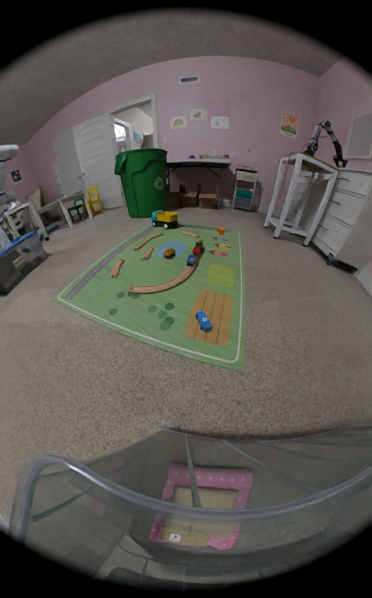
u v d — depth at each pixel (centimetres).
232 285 55.0
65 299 50.5
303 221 103.9
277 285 56.2
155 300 49.5
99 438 19.6
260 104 60.9
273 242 93.9
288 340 37.1
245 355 35.2
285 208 78.4
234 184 173.3
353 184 33.5
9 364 26.6
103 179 190.0
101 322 42.6
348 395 19.9
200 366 33.7
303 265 71.1
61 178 189.2
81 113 78.5
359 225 41.8
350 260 61.2
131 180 105.3
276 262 71.0
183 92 67.0
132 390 29.0
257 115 77.1
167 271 62.0
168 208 181.0
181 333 40.2
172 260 68.8
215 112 89.3
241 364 32.9
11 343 32.8
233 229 107.4
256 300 49.8
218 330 40.6
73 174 185.1
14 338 34.7
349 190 38.9
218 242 85.4
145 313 45.4
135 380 30.9
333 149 49.5
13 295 55.0
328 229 70.1
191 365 34.0
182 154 153.4
